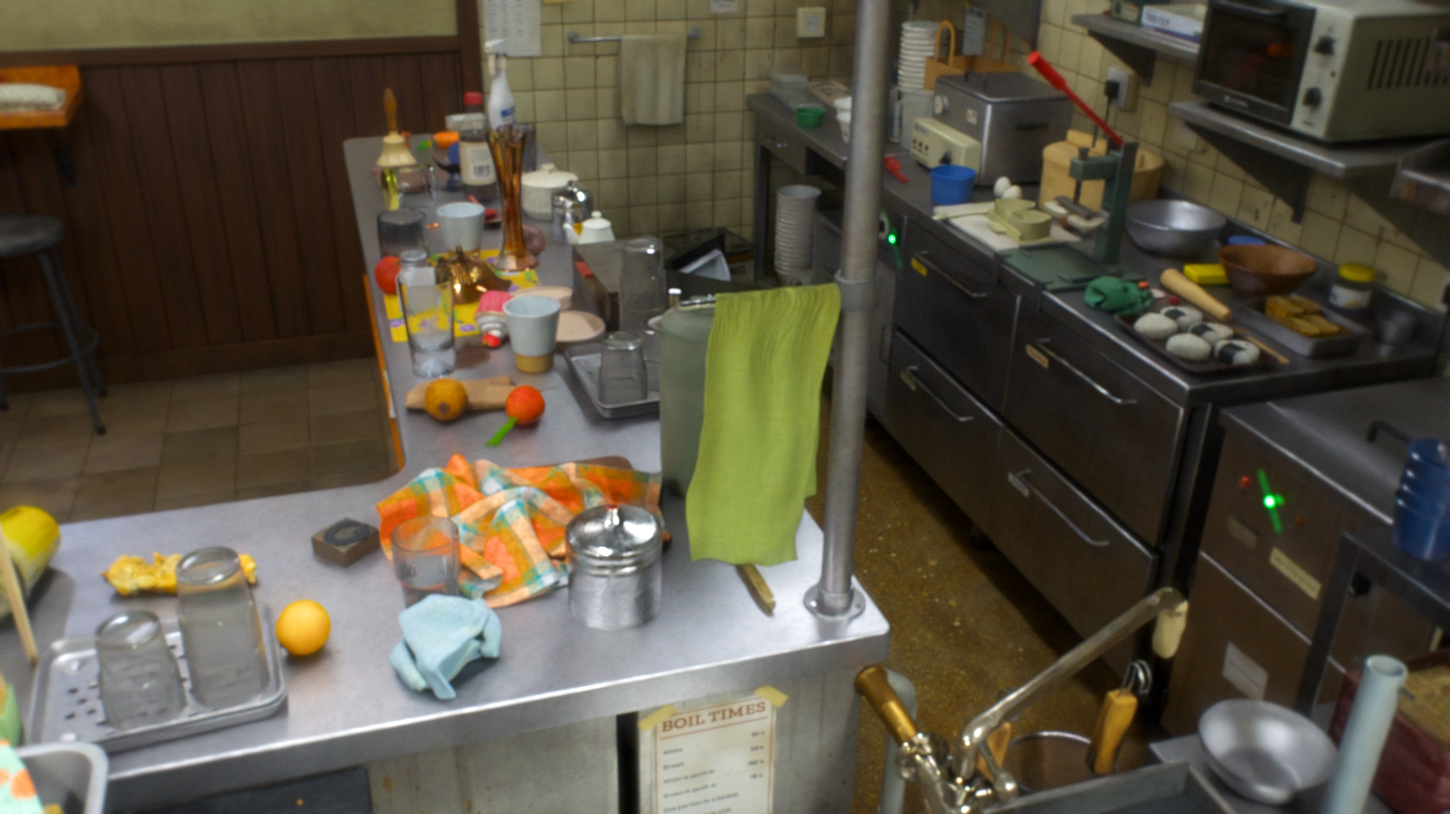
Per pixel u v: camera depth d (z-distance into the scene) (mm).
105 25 3465
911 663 2717
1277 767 1533
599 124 4020
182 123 3635
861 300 1098
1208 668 2225
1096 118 2494
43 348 3790
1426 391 2133
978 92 3131
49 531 1272
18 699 1113
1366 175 2045
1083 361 2471
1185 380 2150
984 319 2831
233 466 3441
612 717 1193
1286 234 2656
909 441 3297
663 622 1233
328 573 1298
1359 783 1337
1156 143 3030
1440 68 1227
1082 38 3269
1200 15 2713
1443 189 1241
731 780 1276
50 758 1002
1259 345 2278
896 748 1333
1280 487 2001
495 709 1120
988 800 1122
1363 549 1440
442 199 2472
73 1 3416
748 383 1107
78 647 1158
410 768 1145
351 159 2721
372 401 3817
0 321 3718
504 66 2827
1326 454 1959
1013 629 2834
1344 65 2042
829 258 3775
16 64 3423
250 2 3553
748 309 1081
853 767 1326
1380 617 1835
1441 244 2192
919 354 3174
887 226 3265
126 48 3489
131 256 3752
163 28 3513
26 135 3523
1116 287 2403
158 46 3514
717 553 1194
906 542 3155
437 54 3771
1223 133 2283
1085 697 2625
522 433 1586
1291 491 1979
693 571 1314
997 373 2805
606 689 1150
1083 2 3242
